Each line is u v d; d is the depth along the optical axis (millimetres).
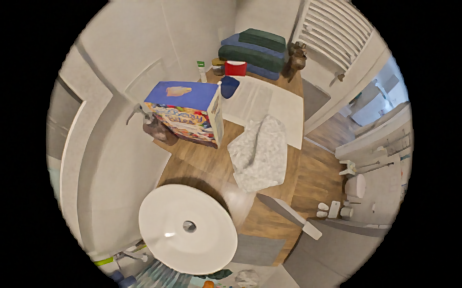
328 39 242
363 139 670
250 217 962
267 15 305
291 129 354
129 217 236
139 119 245
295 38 339
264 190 277
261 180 263
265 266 642
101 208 111
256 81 448
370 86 715
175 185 307
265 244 804
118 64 106
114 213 162
